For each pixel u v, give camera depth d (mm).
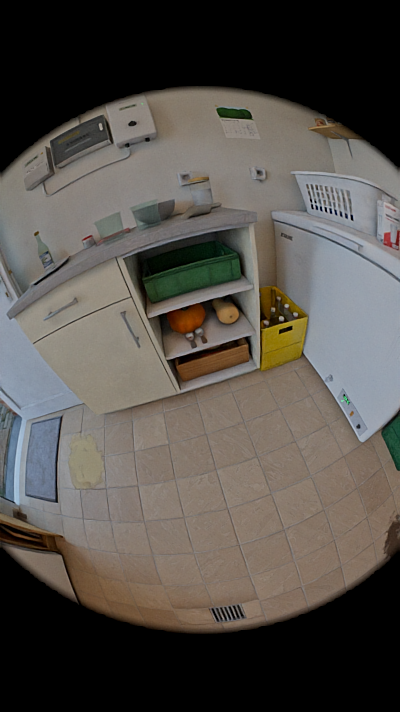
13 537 285
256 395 1101
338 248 562
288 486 727
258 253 1099
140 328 761
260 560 491
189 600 346
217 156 620
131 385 967
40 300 548
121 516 731
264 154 609
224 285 783
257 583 390
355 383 722
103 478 892
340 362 813
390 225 318
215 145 560
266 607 243
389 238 360
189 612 272
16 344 817
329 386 958
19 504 680
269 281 1256
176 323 939
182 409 1133
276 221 904
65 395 1180
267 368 1184
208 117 387
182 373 1066
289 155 597
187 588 413
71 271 506
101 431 1111
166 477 871
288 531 568
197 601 339
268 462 834
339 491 620
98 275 572
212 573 477
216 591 387
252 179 744
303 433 886
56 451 1027
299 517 603
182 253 925
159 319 1109
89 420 1183
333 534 470
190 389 1091
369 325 555
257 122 408
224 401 1117
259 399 1079
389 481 514
